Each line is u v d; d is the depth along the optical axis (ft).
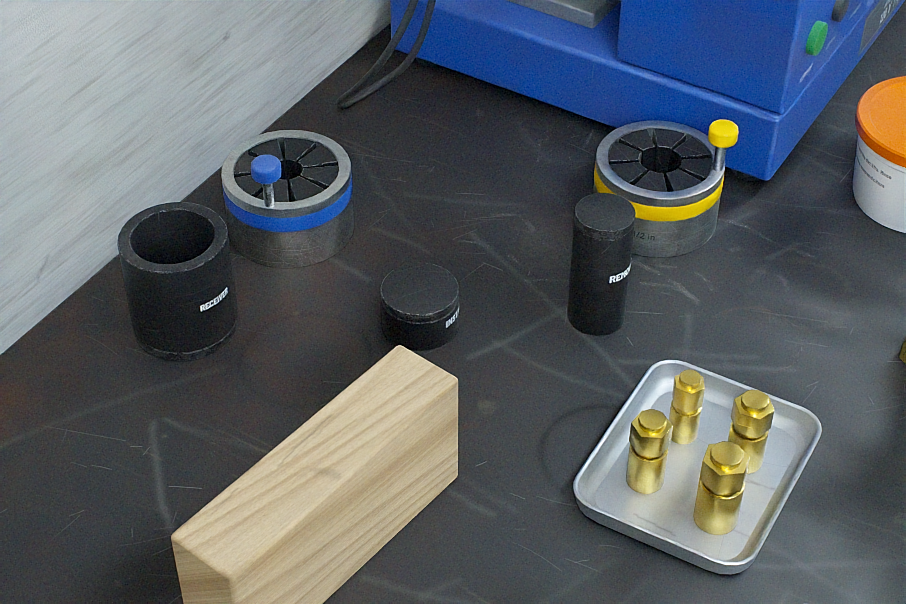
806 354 3.676
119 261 3.921
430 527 3.300
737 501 3.207
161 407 3.555
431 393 3.159
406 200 4.095
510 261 3.918
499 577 3.205
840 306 3.796
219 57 4.045
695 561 3.195
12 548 3.262
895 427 3.506
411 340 3.664
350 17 4.540
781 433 3.476
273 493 2.968
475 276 3.878
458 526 3.302
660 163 3.992
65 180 3.686
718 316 3.771
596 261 3.562
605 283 3.605
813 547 3.260
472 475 3.405
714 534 3.265
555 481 3.392
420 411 3.126
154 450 3.460
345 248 3.956
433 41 4.421
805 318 3.765
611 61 4.131
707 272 3.887
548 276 3.877
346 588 3.186
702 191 3.819
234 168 3.894
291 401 3.568
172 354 3.649
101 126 3.729
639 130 4.005
